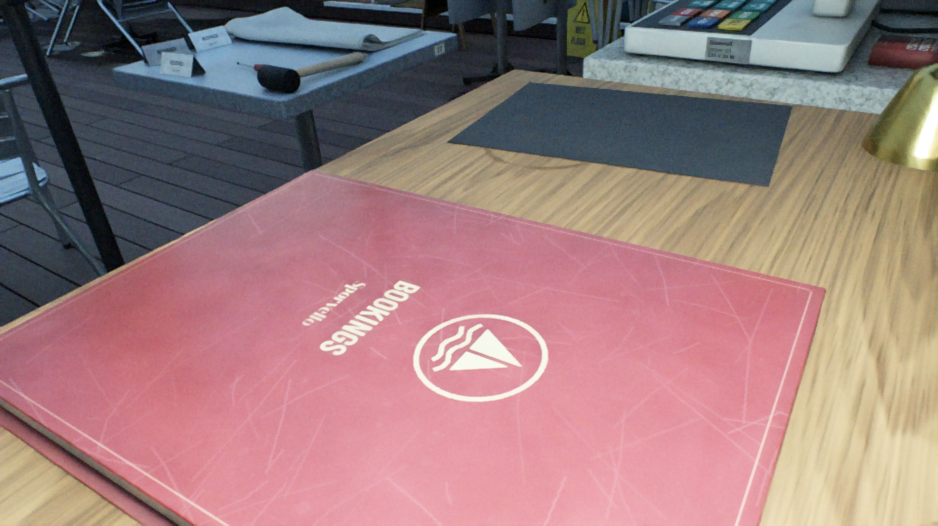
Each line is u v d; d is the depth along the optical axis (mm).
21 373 261
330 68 1650
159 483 209
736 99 572
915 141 433
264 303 293
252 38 1997
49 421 236
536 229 338
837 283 328
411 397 236
